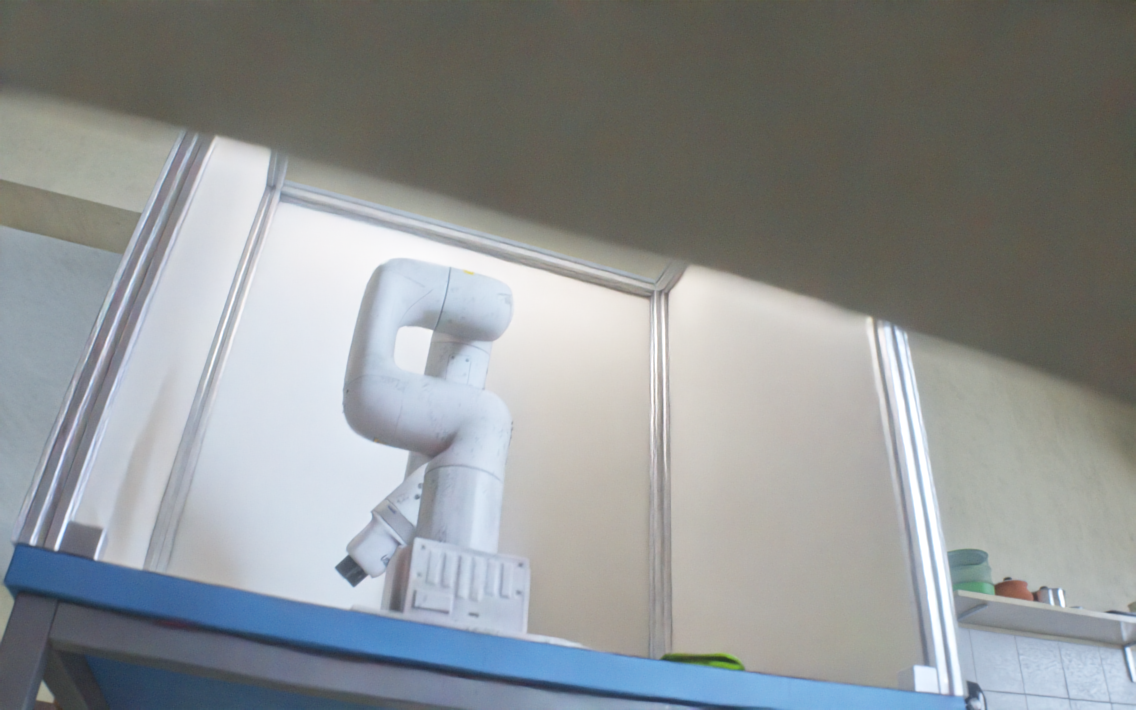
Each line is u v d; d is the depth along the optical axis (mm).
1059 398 3543
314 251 1702
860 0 100
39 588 609
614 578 1562
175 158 849
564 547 1560
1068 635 2849
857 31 103
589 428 1711
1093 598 3018
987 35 102
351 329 1641
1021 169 120
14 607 604
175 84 114
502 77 112
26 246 3398
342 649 668
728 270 141
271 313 1599
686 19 104
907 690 822
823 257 137
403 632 691
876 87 110
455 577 763
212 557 1337
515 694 705
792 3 101
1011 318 147
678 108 115
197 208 1050
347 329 1638
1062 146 116
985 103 111
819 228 132
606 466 1679
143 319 769
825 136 117
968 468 3133
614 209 131
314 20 106
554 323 1815
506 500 1569
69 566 624
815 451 1222
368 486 1492
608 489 1654
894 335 1088
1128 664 2896
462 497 847
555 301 1846
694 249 138
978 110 112
